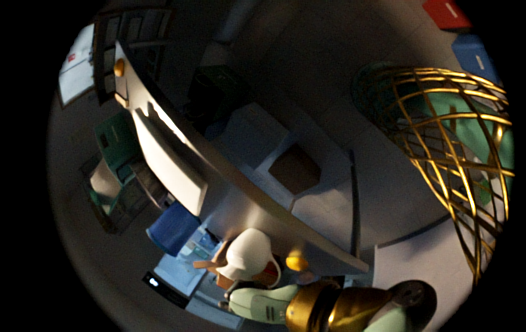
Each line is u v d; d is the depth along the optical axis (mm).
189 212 482
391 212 1136
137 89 217
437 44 261
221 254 477
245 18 670
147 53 945
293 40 699
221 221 407
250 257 249
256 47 798
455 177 596
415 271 714
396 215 1128
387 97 551
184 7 626
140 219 1306
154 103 211
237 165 1582
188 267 1122
